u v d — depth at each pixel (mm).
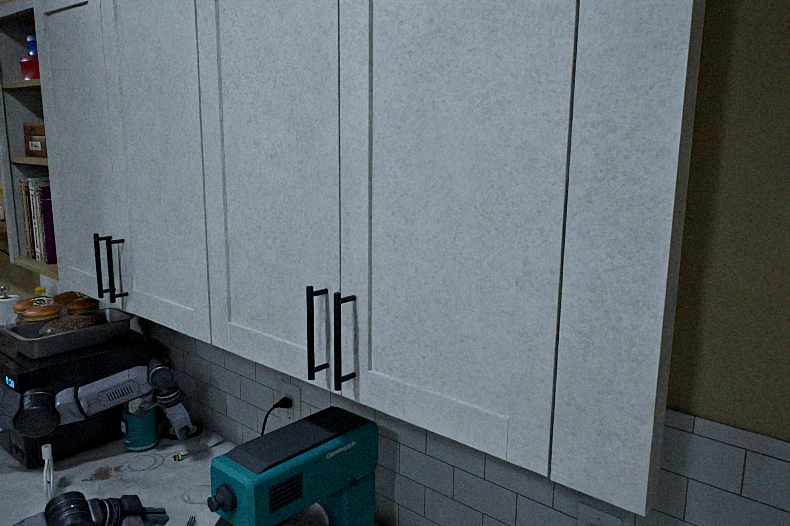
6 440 1811
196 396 2020
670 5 641
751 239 920
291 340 1138
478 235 841
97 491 1650
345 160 974
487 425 864
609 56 689
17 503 1594
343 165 978
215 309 1274
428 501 1409
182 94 1246
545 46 734
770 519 948
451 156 852
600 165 712
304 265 1085
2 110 1993
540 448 813
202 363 1968
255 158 1134
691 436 1008
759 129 894
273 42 1059
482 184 826
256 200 1149
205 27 1166
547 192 757
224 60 1155
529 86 754
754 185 908
